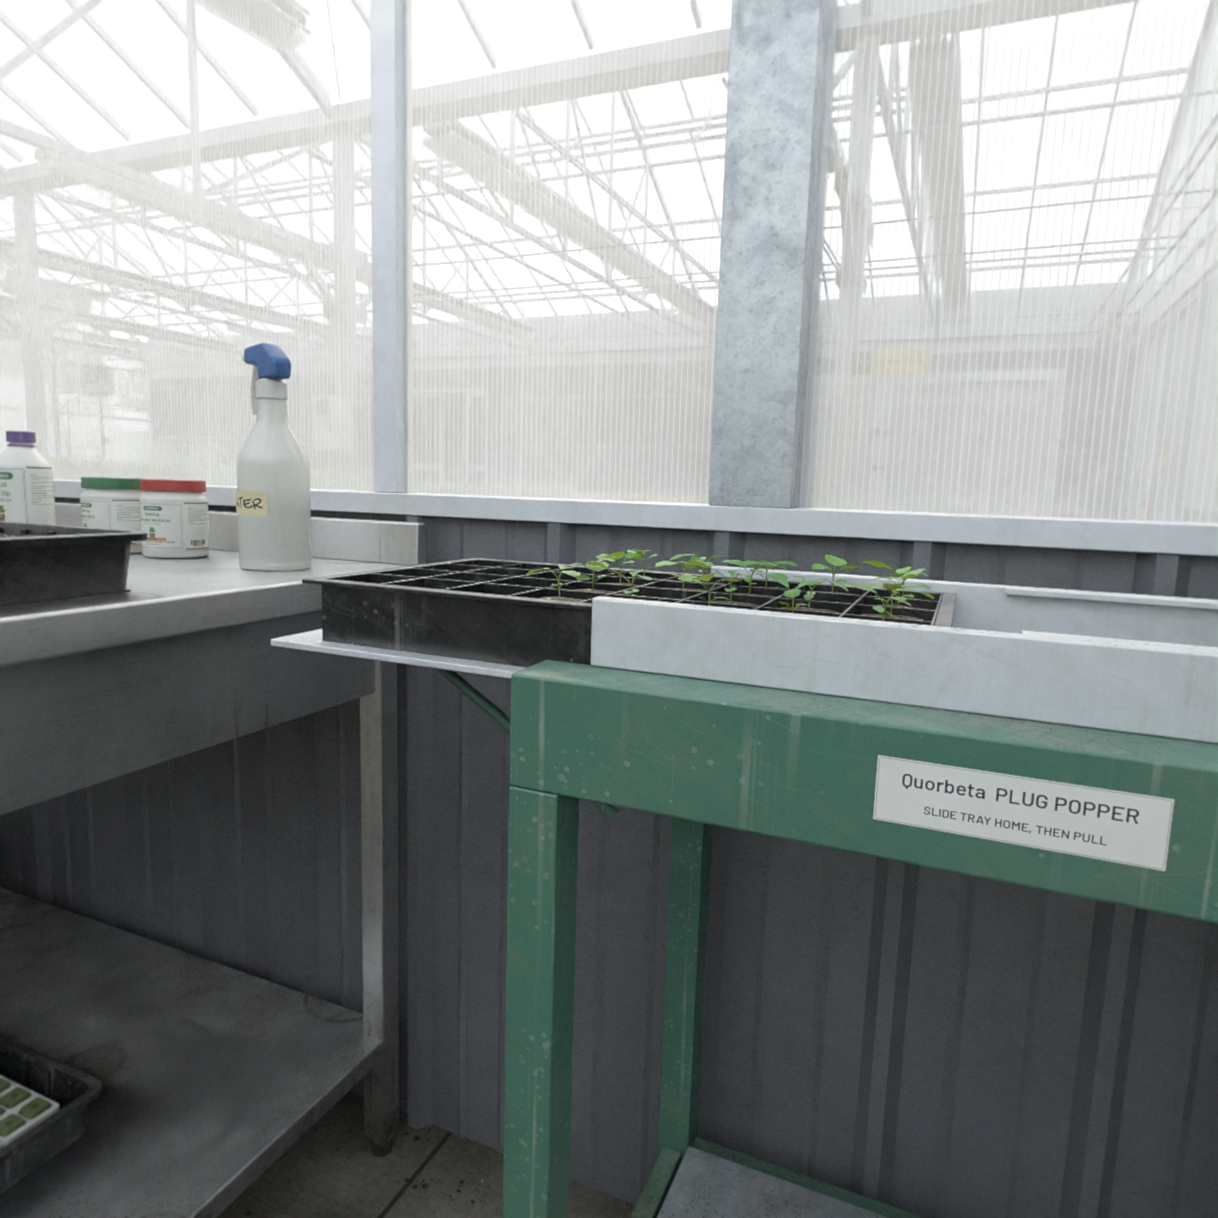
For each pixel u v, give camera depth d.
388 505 1.192
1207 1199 0.890
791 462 0.960
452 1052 1.288
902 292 0.938
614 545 1.079
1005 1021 0.952
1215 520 0.845
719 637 0.580
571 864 0.623
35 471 1.180
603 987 1.164
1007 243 0.891
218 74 1.296
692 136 1.013
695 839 0.964
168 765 1.476
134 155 1.386
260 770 1.386
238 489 1.036
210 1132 1.039
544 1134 0.627
